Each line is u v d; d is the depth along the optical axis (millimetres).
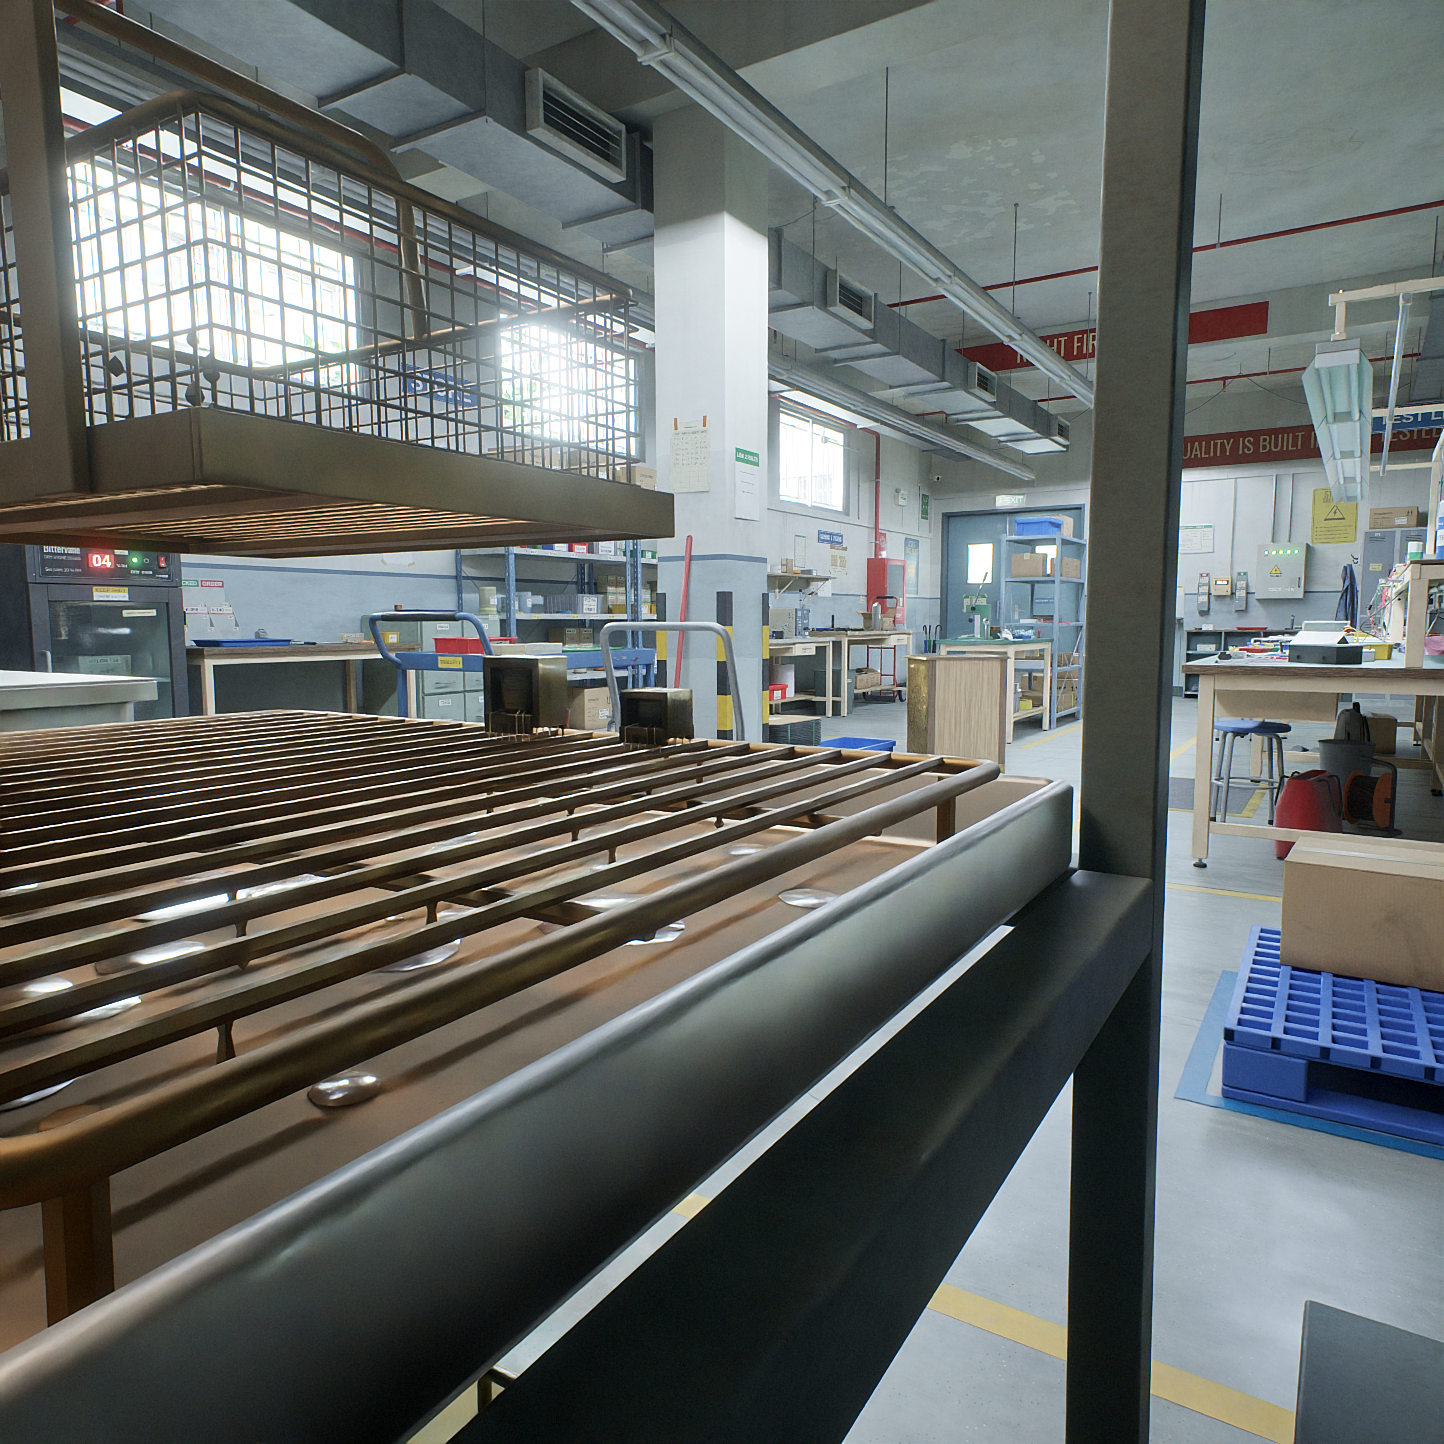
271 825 372
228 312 5142
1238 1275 1439
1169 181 512
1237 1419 1185
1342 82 4831
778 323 6155
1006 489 12745
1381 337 9196
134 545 601
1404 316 3452
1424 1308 1377
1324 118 5170
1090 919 468
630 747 570
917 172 5713
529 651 3486
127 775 504
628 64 4258
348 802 436
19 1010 196
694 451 4382
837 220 6382
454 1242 175
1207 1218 1572
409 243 560
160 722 757
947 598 13441
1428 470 10525
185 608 4844
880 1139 271
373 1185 162
